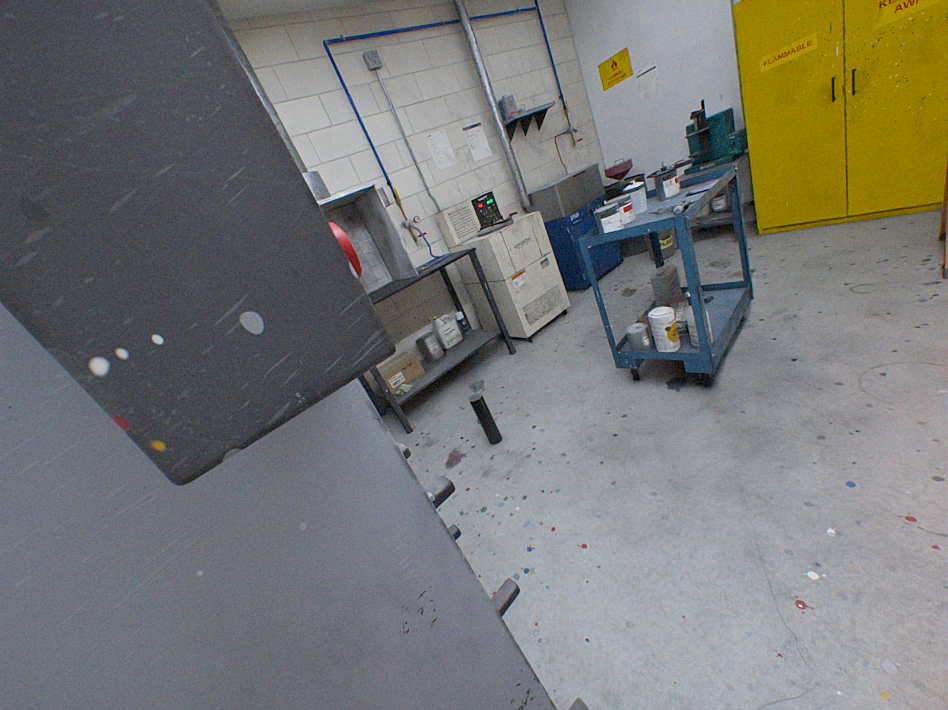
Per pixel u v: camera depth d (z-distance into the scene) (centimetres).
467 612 36.8
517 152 357.5
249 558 25.4
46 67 9.9
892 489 111.0
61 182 10.3
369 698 31.5
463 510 171.1
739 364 184.3
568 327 304.1
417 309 312.6
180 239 11.7
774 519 116.2
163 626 23.1
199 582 24.0
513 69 346.5
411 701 33.9
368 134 277.7
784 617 95.3
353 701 30.7
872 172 249.5
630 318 274.4
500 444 203.4
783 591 99.9
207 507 23.8
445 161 315.2
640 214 187.1
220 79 12.0
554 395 224.6
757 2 248.0
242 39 230.7
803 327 189.9
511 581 59.6
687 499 133.0
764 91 267.2
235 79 12.2
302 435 26.6
